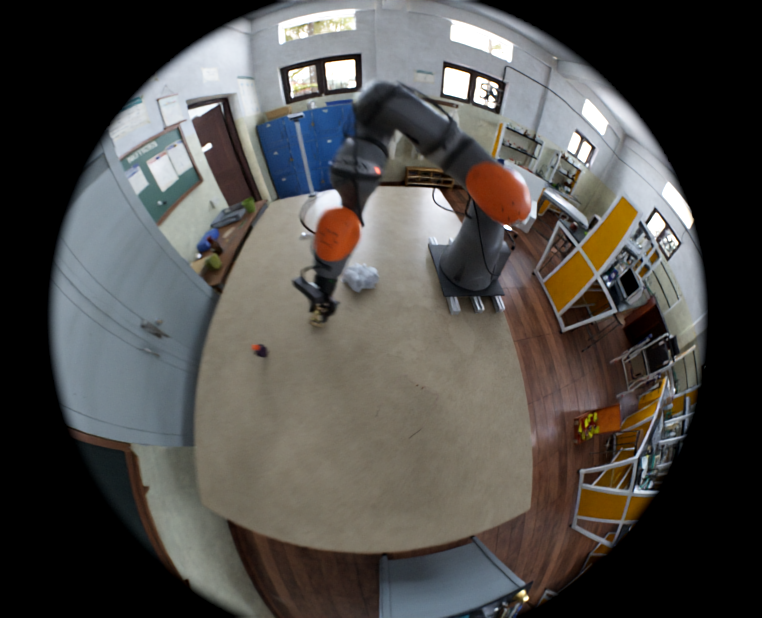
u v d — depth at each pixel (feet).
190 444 1.519
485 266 1.917
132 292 0.955
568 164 5.447
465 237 1.825
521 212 1.106
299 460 1.419
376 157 1.139
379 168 1.222
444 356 1.929
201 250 3.268
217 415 1.547
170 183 1.743
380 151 1.145
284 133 4.888
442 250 2.522
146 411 0.931
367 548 0.920
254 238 3.001
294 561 1.696
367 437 1.560
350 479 1.351
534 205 5.174
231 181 5.501
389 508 1.192
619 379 3.469
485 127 5.472
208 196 3.288
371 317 2.158
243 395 1.700
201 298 2.442
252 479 1.241
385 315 2.168
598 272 2.878
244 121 3.386
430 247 2.546
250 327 2.106
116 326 0.681
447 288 2.201
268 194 6.949
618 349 4.163
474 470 1.332
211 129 2.848
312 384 1.801
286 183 7.220
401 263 2.548
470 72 2.792
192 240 3.088
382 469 1.405
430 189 3.765
